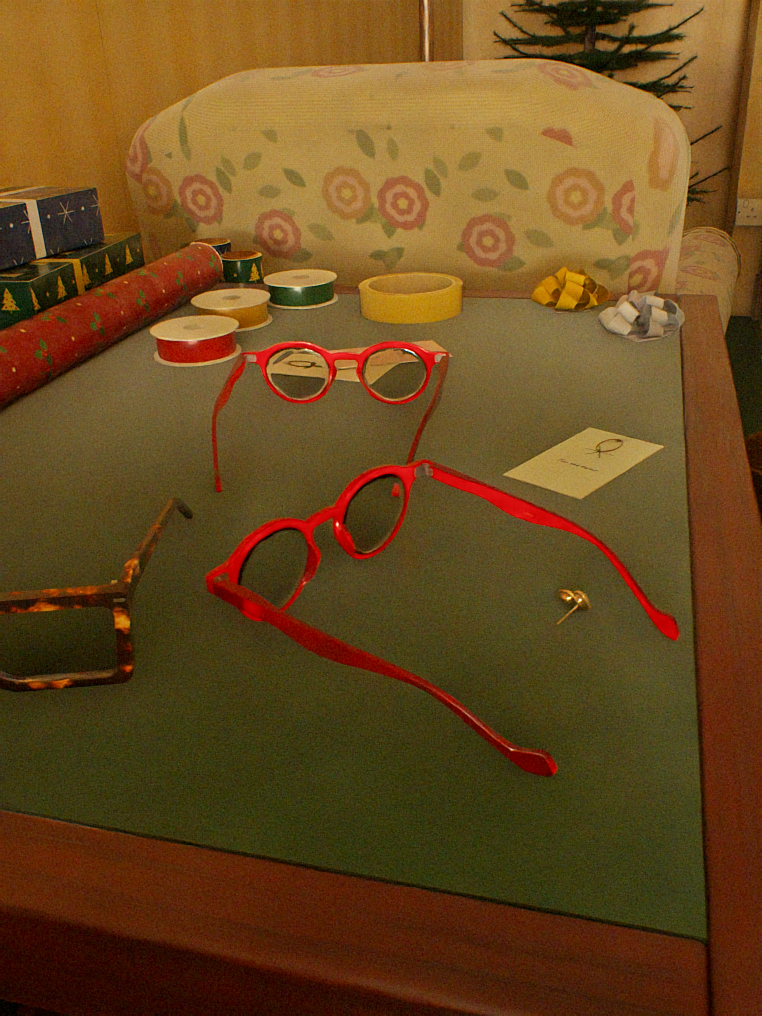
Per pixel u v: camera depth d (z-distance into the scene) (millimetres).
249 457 560
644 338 745
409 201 1083
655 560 432
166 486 527
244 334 806
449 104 1012
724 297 1497
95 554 457
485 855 278
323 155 1086
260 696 351
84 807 303
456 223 1079
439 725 332
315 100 1064
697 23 3300
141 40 1361
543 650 371
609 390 643
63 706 350
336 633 387
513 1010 233
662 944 248
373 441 575
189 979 259
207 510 497
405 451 559
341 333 797
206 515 491
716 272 1556
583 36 2991
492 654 370
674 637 372
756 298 3232
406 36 2749
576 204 1018
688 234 1804
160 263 863
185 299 886
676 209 1018
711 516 468
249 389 673
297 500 504
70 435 604
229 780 311
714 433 565
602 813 292
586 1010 232
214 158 1138
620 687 348
